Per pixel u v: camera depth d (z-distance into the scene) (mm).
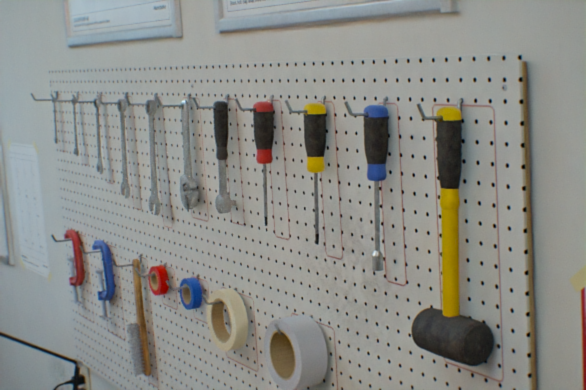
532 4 1138
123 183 2139
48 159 2727
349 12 1422
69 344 2786
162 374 2166
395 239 1378
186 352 2040
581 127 1100
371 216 1420
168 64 1990
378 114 1329
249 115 1684
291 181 1595
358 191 1439
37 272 2957
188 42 1900
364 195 1427
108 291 2321
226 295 1775
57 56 2552
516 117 1148
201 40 1853
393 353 1418
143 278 2186
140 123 2086
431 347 1246
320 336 1553
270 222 1671
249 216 1731
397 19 1350
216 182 1822
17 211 3053
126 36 2122
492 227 1207
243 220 1752
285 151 1599
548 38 1124
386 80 1348
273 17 1601
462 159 1237
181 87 1895
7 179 3103
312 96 1510
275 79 1596
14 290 3206
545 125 1145
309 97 1517
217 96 1774
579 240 1124
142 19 2057
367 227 1432
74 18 2396
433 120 1274
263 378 1767
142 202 2134
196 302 1910
